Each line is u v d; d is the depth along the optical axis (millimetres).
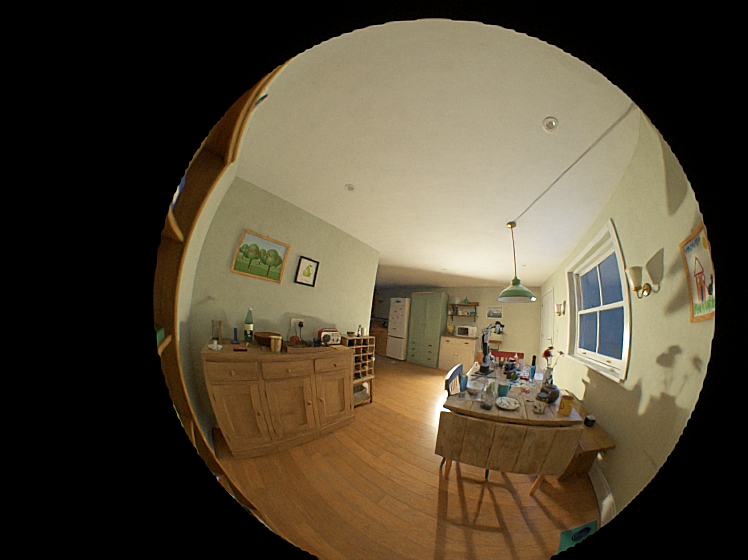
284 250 1051
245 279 729
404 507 431
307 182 824
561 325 1976
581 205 818
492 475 713
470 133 553
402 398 2043
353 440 999
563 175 640
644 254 387
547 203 951
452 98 353
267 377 632
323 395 1043
